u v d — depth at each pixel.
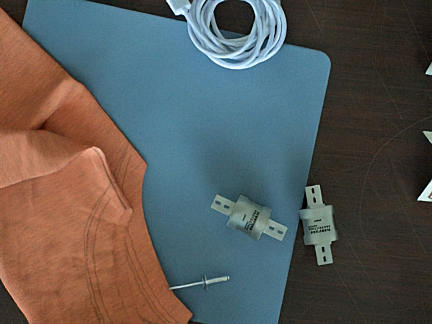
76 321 0.636
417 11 0.659
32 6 0.658
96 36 0.656
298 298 0.642
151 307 0.635
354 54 0.657
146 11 0.661
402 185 0.648
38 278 0.636
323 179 0.649
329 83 0.655
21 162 0.623
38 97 0.644
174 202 0.645
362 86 0.655
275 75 0.653
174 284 0.640
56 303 0.636
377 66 0.656
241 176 0.647
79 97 0.649
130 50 0.655
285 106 0.651
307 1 0.660
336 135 0.652
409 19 0.659
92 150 0.640
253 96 0.652
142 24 0.657
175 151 0.649
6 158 0.622
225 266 0.641
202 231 0.644
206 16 0.651
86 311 0.636
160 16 0.660
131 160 0.646
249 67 0.654
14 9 0.661
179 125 0.650
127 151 0.647
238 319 0.638
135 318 0.636
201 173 0.647
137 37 0.656
